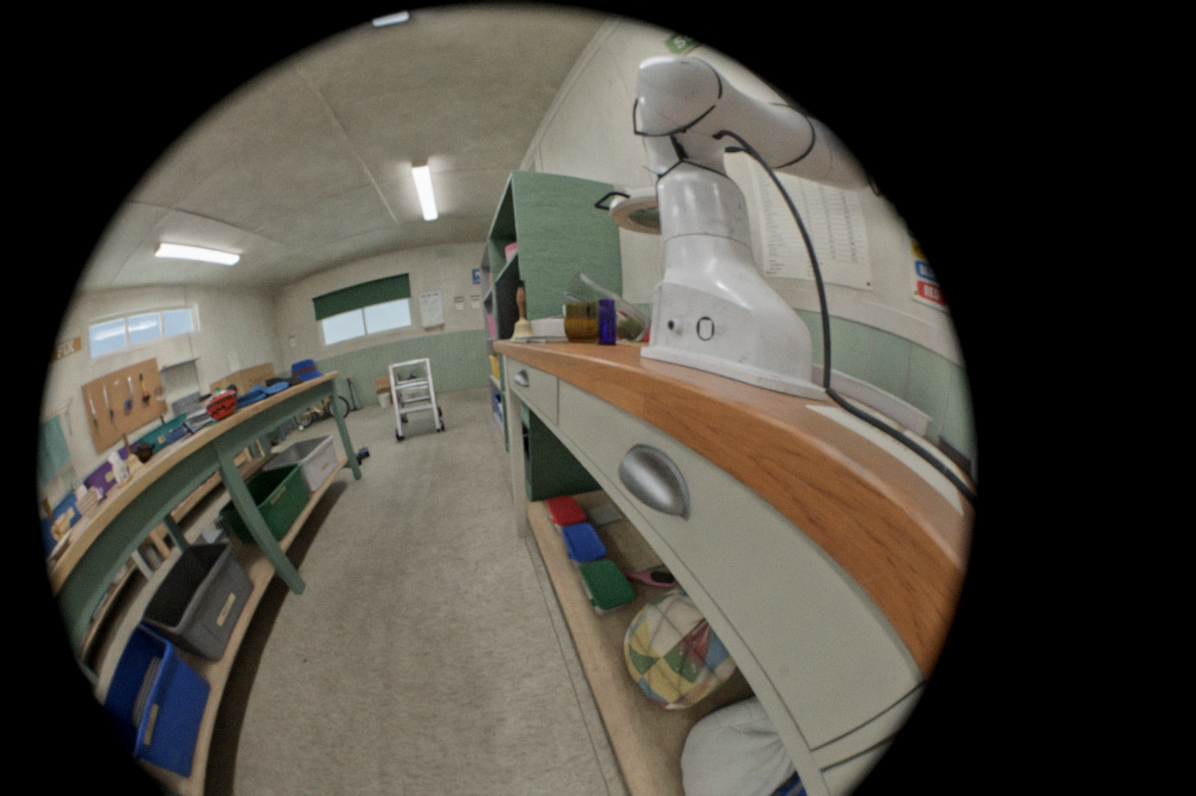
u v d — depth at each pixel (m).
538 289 0.911
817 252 0.171
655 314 0.237
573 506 1.120
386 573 1.131
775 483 0.079
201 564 0.674
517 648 0.806
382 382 4.112
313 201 1.226
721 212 0.126
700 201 0.131
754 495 0.117
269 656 0.669
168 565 0.941
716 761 0.204
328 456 1.641
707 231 0.146
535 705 0.622
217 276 1.476
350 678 0.674
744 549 0.126
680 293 0.195
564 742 0.507
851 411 0.084
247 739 0.329
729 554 0.139
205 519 1.513
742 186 0.239
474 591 1.038
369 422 3.427
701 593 0.167
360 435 2.961
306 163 0.700
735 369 0.148
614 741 0.398
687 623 0.419
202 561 0.673
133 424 0.847
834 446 0.051
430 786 0.388
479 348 4.420
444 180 1.550
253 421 0.825
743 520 0.127
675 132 0.087
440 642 0.834
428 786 0.388
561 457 1.297
